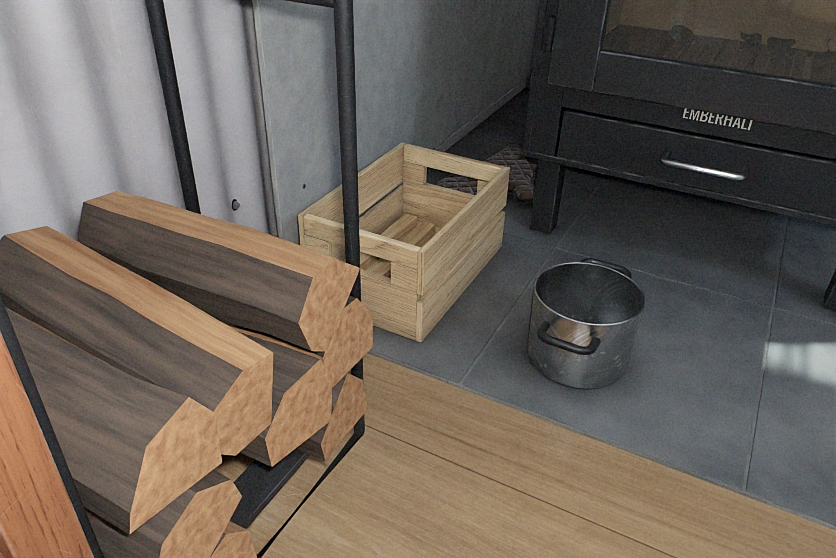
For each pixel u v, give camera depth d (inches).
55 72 25.71
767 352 37.36
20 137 24.79
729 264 44.80
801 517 28.69
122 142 29.58
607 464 30.86
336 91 39.82
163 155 31.01
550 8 38.74
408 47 46.04
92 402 17.24
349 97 22.40
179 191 32.77
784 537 27.88
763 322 39.61
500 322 39.07
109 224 25.16
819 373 35.99
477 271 42.81
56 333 21.01
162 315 20.76
